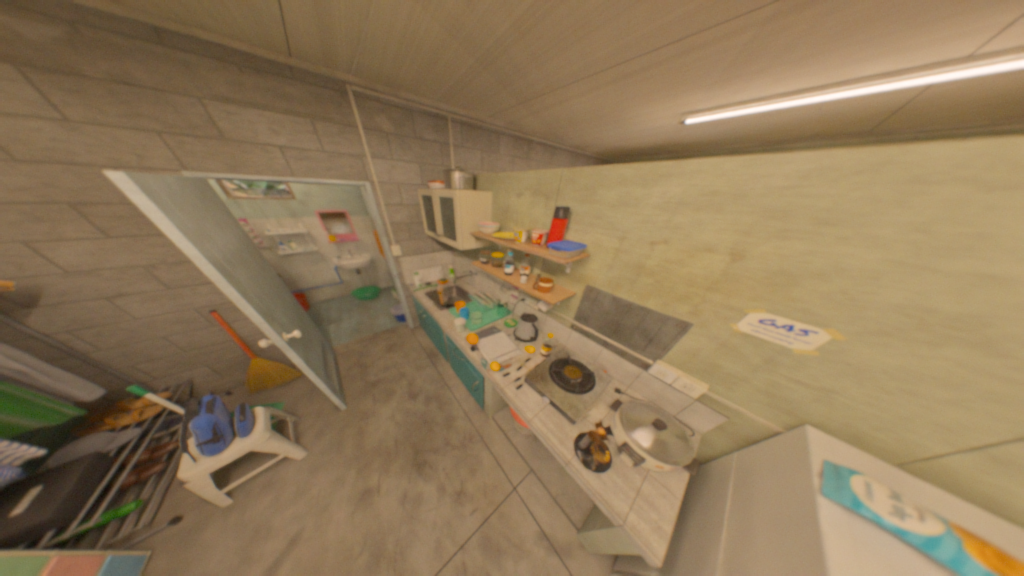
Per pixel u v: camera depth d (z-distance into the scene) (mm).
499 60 972
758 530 498
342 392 1572
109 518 895
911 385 465
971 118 1356
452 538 965
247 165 1114
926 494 456
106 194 921
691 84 1103
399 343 2169
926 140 1537
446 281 2131
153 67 846
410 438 1346
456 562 903
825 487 446
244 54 950
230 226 1056
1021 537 401
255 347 1565
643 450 685
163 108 901
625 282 886
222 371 1516
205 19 801
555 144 2306
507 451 1300
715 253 638
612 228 849
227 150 1052
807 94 1105
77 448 943
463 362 1428
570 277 1106
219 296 1305
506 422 1419
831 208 465
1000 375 393
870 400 514
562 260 855
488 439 1359
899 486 467
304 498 1069
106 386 1211
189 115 944
